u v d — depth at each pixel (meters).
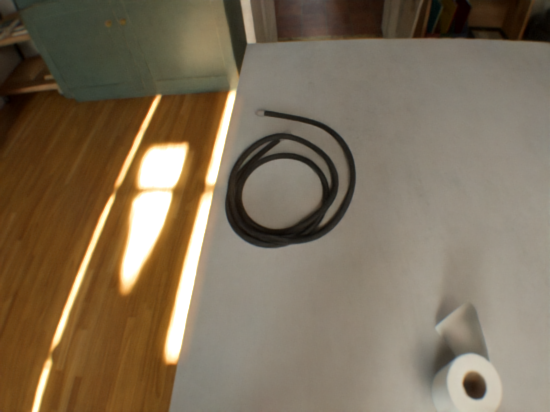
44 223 1.518
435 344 0.431
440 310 0.459
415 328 0.447
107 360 1.129
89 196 1.607
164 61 1.841
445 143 0.653
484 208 0.556
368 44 0.890
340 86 0.784
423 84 0.772
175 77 1.920
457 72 0.796
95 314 1.237
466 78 0.780
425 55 0.846
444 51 0.855
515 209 0.550
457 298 0.467
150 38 1.734
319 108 0.739
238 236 0.552
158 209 1.536
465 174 0.603
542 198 0.560
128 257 1.388
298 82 0.803
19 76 2.130
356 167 0.629
